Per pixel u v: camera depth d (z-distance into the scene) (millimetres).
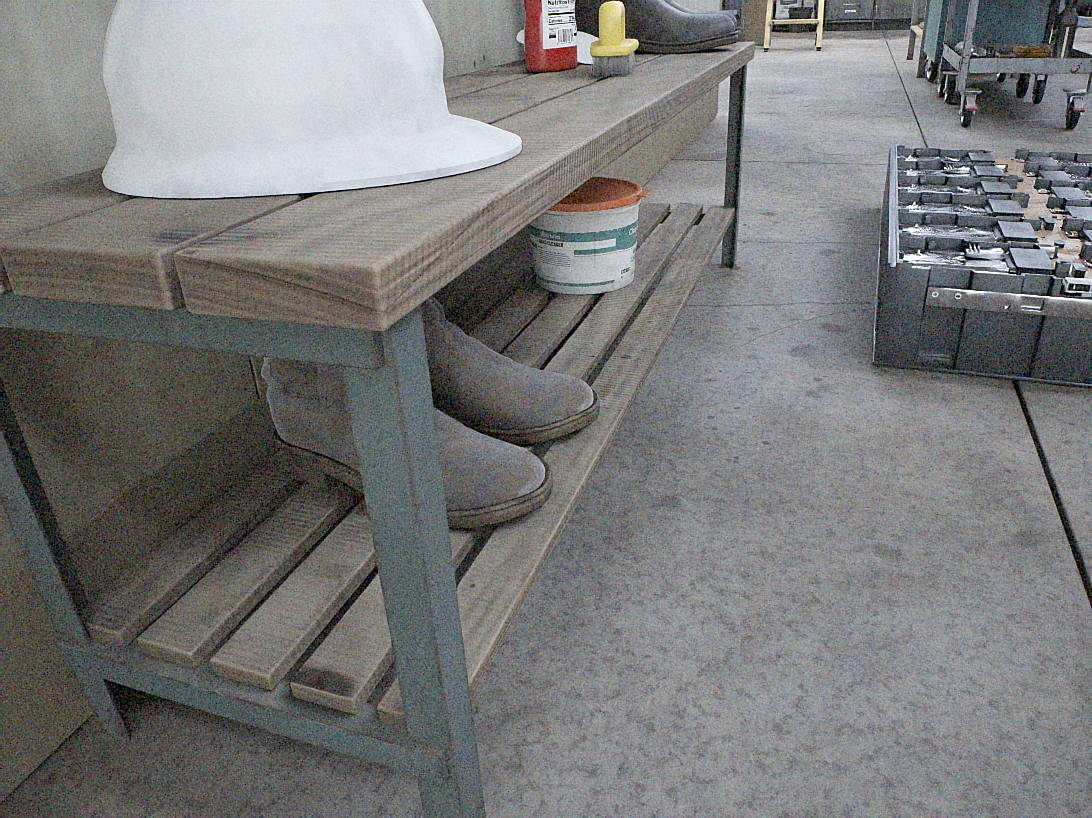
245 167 456
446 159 481
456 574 801
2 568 566
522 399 776
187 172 460
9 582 570
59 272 391
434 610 441
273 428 840
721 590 761
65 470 608
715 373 1182
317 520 688
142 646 568
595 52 955
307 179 454
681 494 907
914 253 1205
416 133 497
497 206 436
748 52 1383
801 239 1766
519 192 463
